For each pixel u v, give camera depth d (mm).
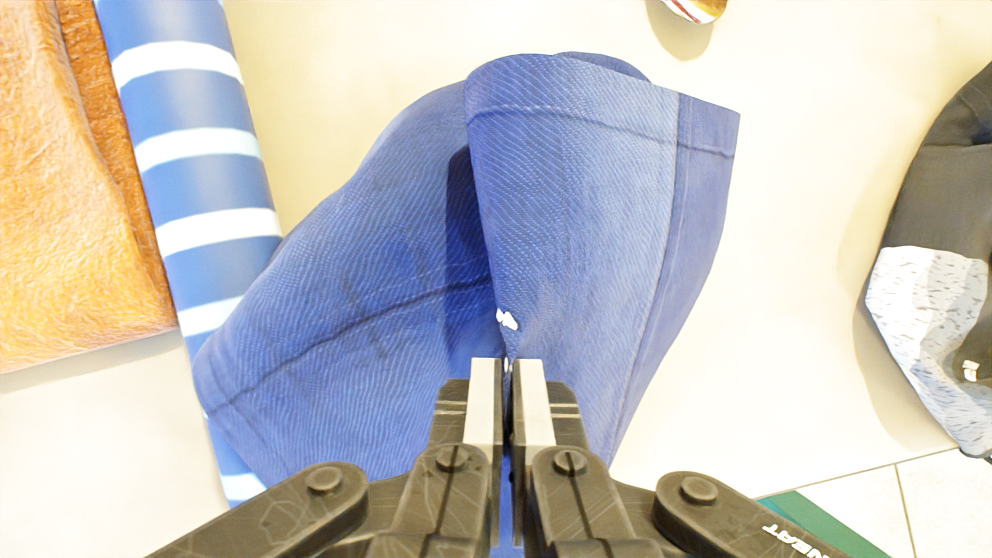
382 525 79
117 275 230
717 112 188
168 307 254
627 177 157
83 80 249
